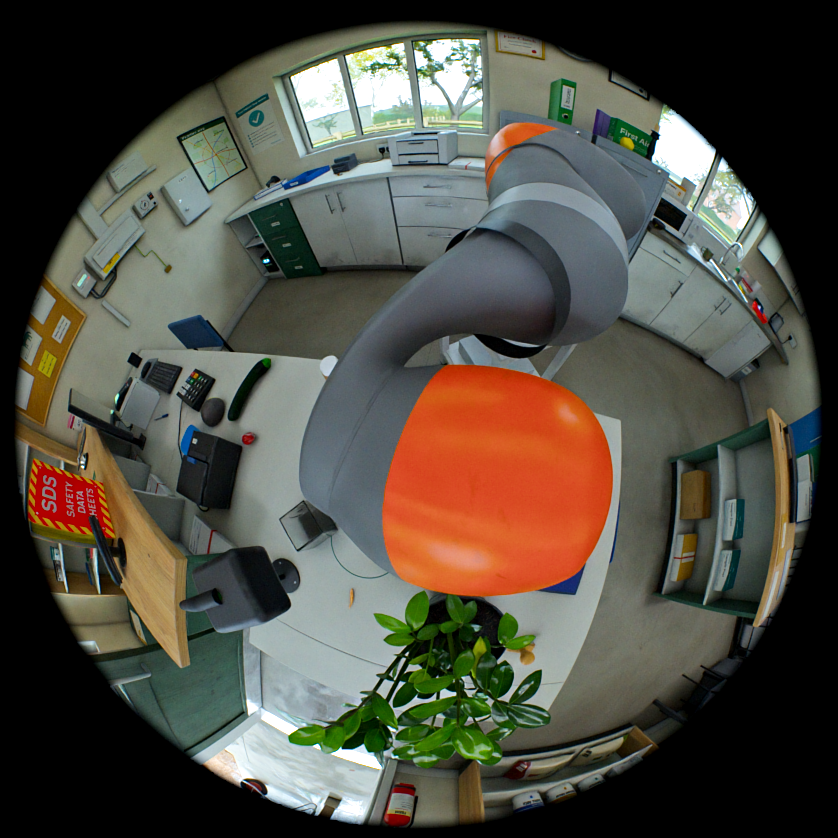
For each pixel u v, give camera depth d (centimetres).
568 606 37.3
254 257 171.6
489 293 12.2
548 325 13.8
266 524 49.6
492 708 13.1
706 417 110.7
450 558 7.6
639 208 12.3
